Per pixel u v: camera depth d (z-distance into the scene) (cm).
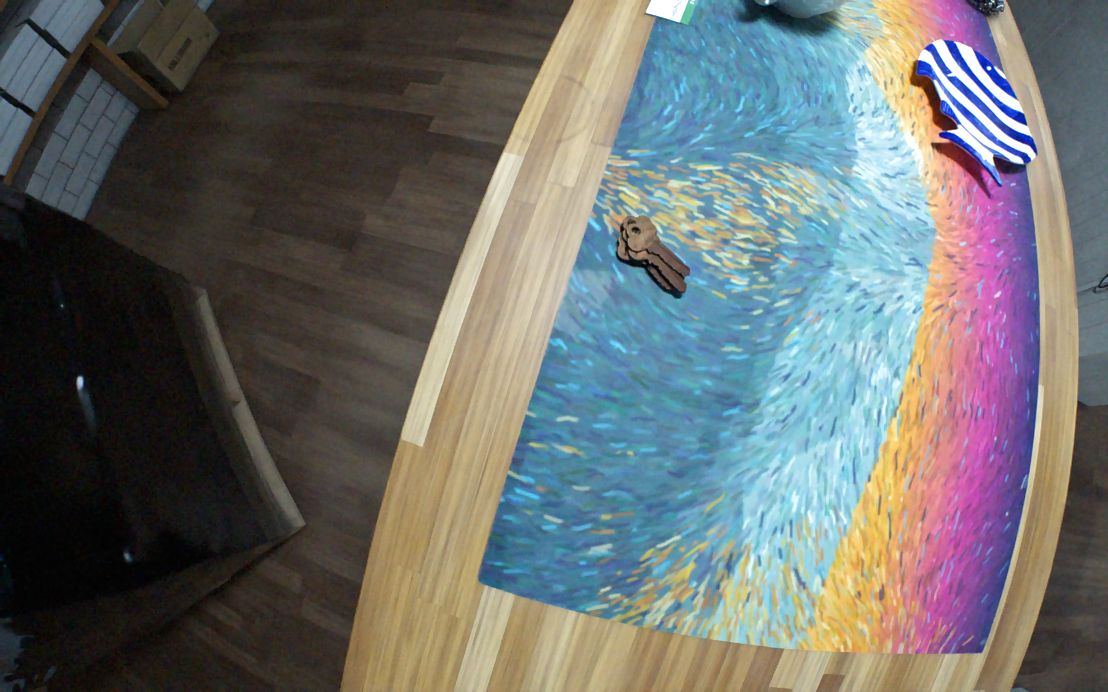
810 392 30.4
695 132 33.8
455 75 140.3
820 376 30.5
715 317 31.3
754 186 33.0
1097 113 82.1
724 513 29.1
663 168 33.2
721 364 30.7
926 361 30.7
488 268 32.0
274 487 115.9
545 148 33.6
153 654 105.9
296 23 149.0
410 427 30.2
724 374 30.6
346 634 110.9
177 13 121.3
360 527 116.4
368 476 118.8
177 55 133.2
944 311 31.3
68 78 98.4
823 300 31.5
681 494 29.3
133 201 136.2
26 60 65.7
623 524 29.1
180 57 135.4
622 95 34.5
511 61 141.0
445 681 27.2
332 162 135.2
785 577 28.2
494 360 31.0
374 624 27.9
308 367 123.9
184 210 134.2
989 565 27.6
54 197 114.4
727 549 28.7
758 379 30.6
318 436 120.6
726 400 30.3
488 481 29.6
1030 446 29.2
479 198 131.9
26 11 59.7
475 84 139.4
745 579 28.3
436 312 126.3
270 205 133.1
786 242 32.2
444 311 31.5
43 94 79.7
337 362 124.1
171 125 142.2
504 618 28.1
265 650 108.9
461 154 134.6
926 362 30.6
